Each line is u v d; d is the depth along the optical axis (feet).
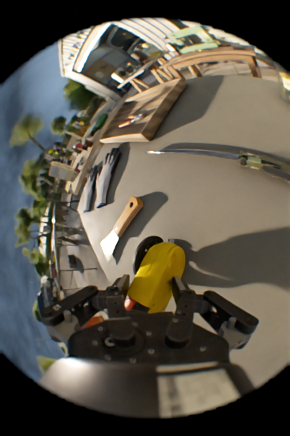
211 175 0.565
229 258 0.456
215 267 0.492
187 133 0.691
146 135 0.859
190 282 0.558
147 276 0.400
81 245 8.680
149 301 0.339
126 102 1.438
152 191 0.830
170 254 0.434
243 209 0.444
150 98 1.094
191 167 0.650
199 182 0.608
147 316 0.196
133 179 0.999
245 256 0.408
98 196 1.317
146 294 0.354
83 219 1.750
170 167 0.754
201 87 0.617
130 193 0.995
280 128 0.262
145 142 0.982
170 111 0.833
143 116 1.044
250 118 0.388
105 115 2.189
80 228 9.299
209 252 0.525
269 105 0.260
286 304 0.196
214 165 0.557
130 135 0.950
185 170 0.676
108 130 1.610
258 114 0.343
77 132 4.822
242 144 0.447
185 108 0.723
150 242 0.527
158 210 0.771
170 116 0.823
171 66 1.542
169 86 0.821
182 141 0.713
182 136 0.717
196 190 0.616
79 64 3.560
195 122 0.653
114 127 1.610
